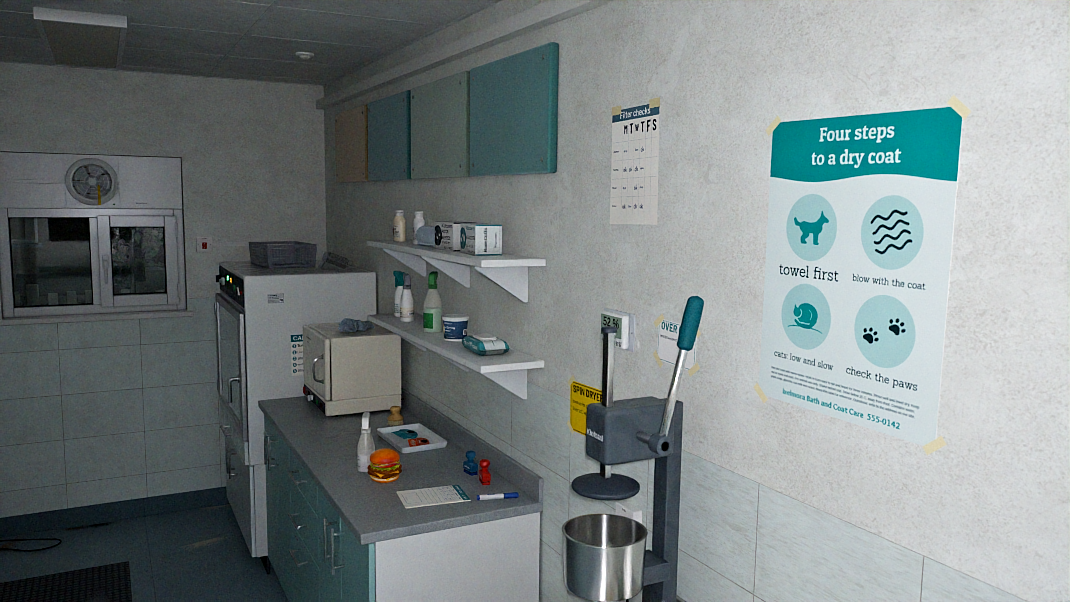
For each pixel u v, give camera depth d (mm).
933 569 1391
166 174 4681
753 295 1748
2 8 2988
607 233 2243
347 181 4451
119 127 4485
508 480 2838
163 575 4027
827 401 1578
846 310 1528
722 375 1848
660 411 1784
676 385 1693
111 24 3065
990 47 1263
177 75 4587
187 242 4707
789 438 1673
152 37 3502
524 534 2633
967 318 1316
